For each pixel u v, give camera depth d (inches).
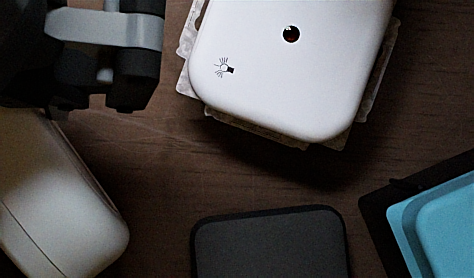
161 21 13.78
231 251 18.25
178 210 19.00
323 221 18.32
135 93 14.64
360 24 17.52
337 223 18.36
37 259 16.54
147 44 13.63
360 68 17.52
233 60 17.53
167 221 19.00
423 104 19.19
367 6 17.52
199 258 18.26
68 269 16.79
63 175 16.44
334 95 17.50
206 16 17.64
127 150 18.96
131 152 18.96
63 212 16.41
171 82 18.99
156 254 18.99
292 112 17.51
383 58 18.07
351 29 17.52
